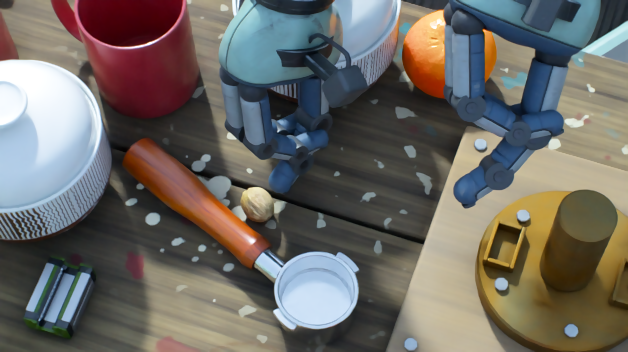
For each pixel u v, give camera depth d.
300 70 0.814
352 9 0.880
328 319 0.865
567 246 0.792
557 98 0.744
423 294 0.867
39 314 0.864
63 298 0.879
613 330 0.836
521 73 0.976
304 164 0.902
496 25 0.711
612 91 0.967
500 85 0.971
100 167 0.870
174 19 0.961
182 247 0.907
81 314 0.879
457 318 0.858
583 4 0.714
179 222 0.917
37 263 0.902
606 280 0.853
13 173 0.823
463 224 0.893
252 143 0.845
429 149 0.944
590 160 0.938
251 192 0.904
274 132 0.882
